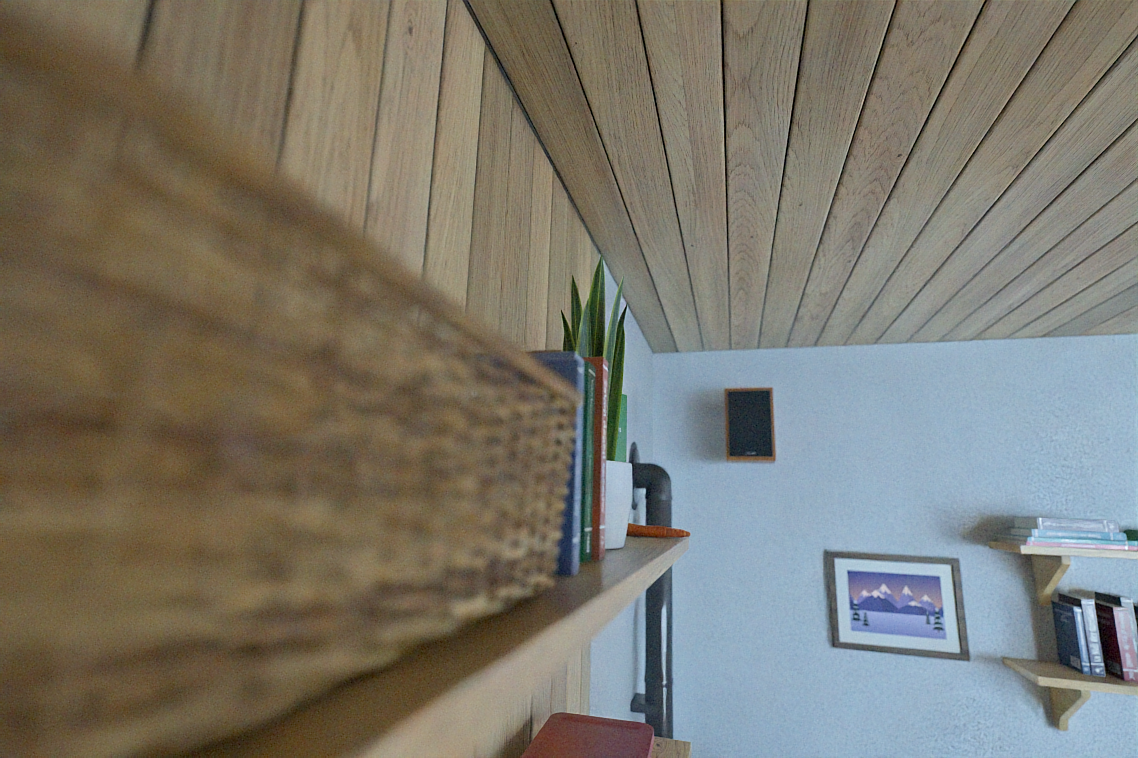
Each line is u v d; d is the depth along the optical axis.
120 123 0.098
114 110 0.096
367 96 0.489
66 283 0.092
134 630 0.106
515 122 0.838
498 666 0.202
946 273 1.402
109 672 0.101
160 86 0.099
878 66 0.761
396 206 0.529
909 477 1.902
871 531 1.901
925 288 1.501
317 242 0.144
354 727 0.143
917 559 1.830
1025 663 1.656
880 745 1.771
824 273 1.429
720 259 1.369
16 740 0.088
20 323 0.087
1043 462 1.803
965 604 1.784
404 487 0.188
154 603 0.109
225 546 0.126
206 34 0.337
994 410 1.872
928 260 1.334
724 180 1.039
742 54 0.747
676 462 2.134
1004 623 1.746
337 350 0.151
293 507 0.138
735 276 1.467
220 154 0.111
